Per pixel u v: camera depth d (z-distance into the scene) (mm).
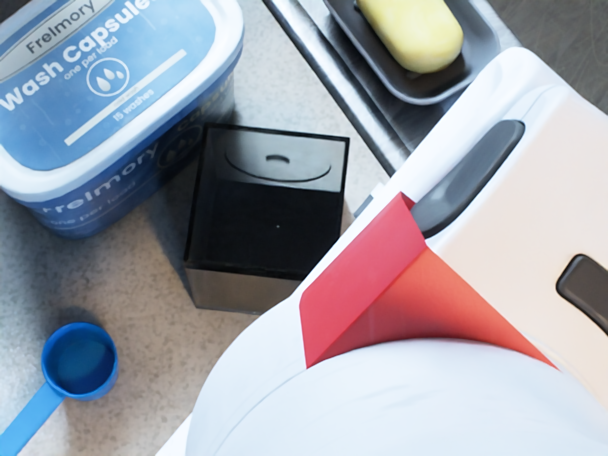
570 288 204
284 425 180
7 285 624
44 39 564
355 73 666
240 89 660
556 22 975
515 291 203
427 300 186
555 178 205
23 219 635
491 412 166
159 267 628
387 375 179
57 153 546
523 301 203
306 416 178
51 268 627
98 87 556
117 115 552
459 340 188
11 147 546
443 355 182
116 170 564
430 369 179
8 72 558
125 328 618
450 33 642
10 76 558
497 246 202
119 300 622
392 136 653
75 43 563
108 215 617
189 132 605
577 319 207
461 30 650
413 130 656
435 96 646
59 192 543
